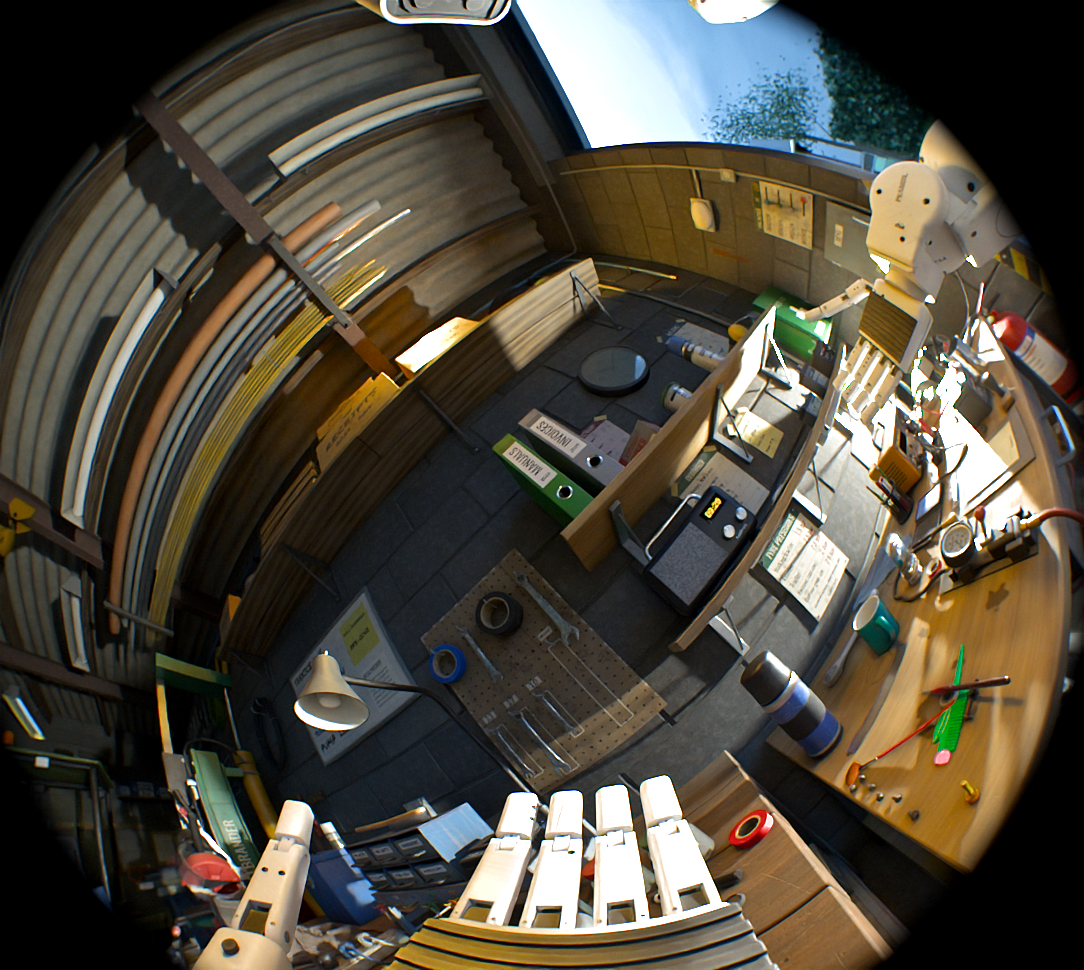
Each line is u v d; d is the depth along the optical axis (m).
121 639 0.820
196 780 0.351
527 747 0.654
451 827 0.359
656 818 0.069
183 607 1.235
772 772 0.390
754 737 0.472
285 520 1.009
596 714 0.641
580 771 0.581
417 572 1.032
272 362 0.950
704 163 0.505
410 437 1.155
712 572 0.546
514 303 1.039
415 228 1.330
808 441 0.484
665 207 0.936
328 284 1.279
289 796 0.773
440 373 1.064
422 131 0.698
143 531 0.694
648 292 1.262
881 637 0.238
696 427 0.717
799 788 0.315
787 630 0.553
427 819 0.375
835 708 0.279
